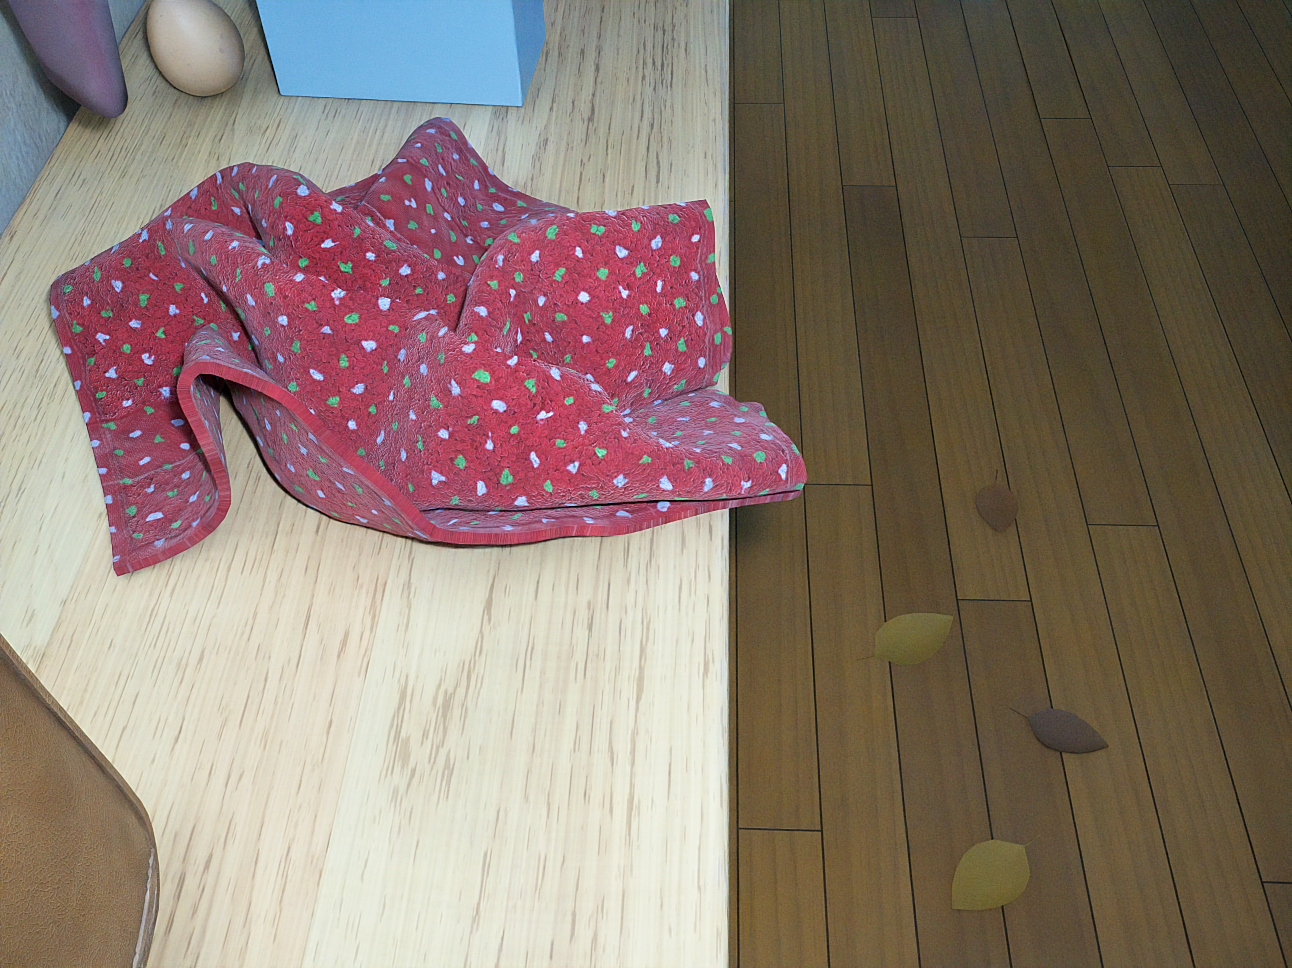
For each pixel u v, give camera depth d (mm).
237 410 500
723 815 383
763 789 895
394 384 446
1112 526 1046
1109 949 815
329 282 479
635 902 364
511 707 408
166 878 372
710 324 480
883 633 974
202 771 395
